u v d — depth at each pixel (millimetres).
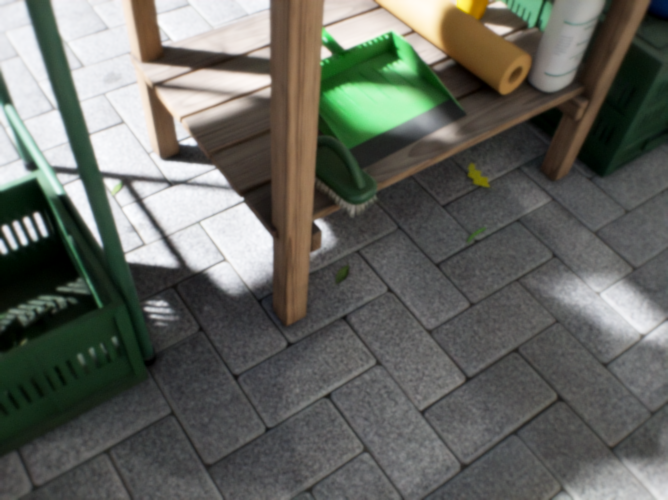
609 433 1109
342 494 1015
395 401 1114
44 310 1148
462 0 1353
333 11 1364
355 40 1311
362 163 1104
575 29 1150
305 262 1065
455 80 1260
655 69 1261
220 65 1231
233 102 1172
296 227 980
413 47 1236
